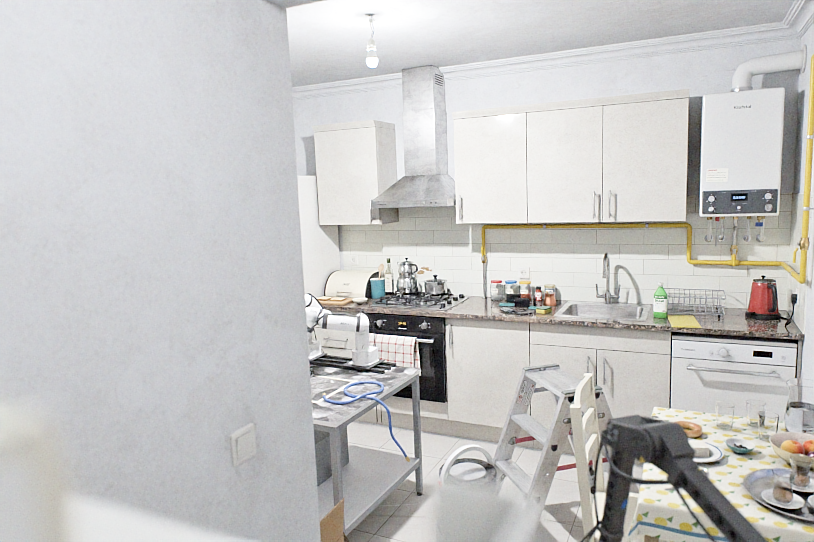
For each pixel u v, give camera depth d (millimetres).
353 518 2736
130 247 1155
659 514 1793
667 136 3443
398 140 4547
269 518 1564
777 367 3136
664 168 3474
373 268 4793
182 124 1265
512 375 3799
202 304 1330
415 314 3995
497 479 3127
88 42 1065
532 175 3812
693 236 3750
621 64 3797
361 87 4596
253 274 1483
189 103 1281
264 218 1516
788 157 3481
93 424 1092
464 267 4451
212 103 1342
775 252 3570
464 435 4081
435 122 4164
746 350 3185
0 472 118
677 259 3809
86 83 1063
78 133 1052
